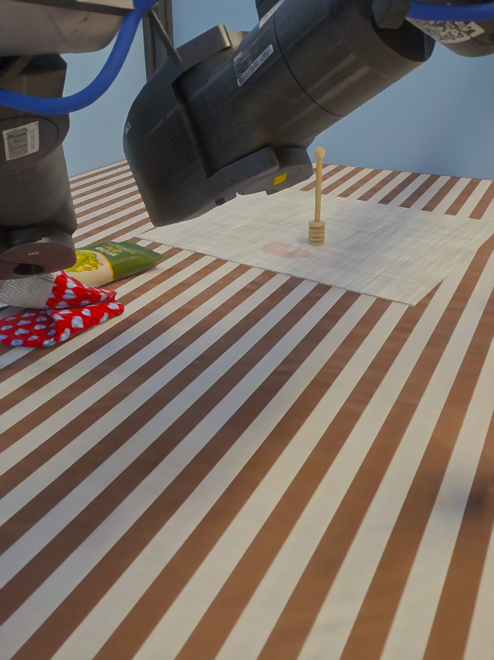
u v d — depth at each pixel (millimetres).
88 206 909
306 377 491
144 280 665
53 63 271
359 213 866
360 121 1086
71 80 1024
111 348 534
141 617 300
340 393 471
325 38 291
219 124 355
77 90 1040
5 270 461
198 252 736
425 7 251
